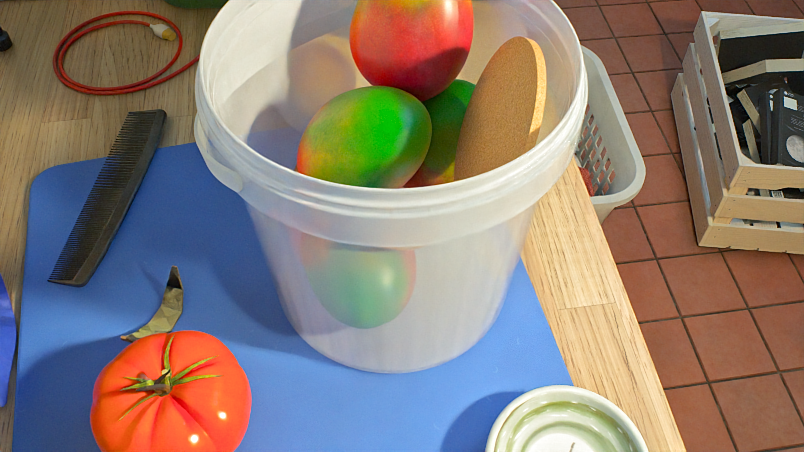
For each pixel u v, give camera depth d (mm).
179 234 555
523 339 505
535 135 357
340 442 460
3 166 600
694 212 1735
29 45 693
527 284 532
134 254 543
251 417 469
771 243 1661
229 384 426
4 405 475
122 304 517
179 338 440
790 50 1803
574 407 459
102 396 419
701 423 1443
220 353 440
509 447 447
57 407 470
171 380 424
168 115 638
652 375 495
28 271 533
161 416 408
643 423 474
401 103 410
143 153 598
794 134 1646
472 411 473
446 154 454
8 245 552
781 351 1540
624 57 2111
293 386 482
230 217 565
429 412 472
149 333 497
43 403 472
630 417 476
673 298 1622
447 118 453
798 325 1579
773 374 1510
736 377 1506
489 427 467
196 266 538
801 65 1702
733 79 1820
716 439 1423
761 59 1835
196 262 540
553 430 456
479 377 487
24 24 712
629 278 1648
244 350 497
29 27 709
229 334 504
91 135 622
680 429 1435
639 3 2267
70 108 642
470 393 481
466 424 468
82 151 611
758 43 1793
